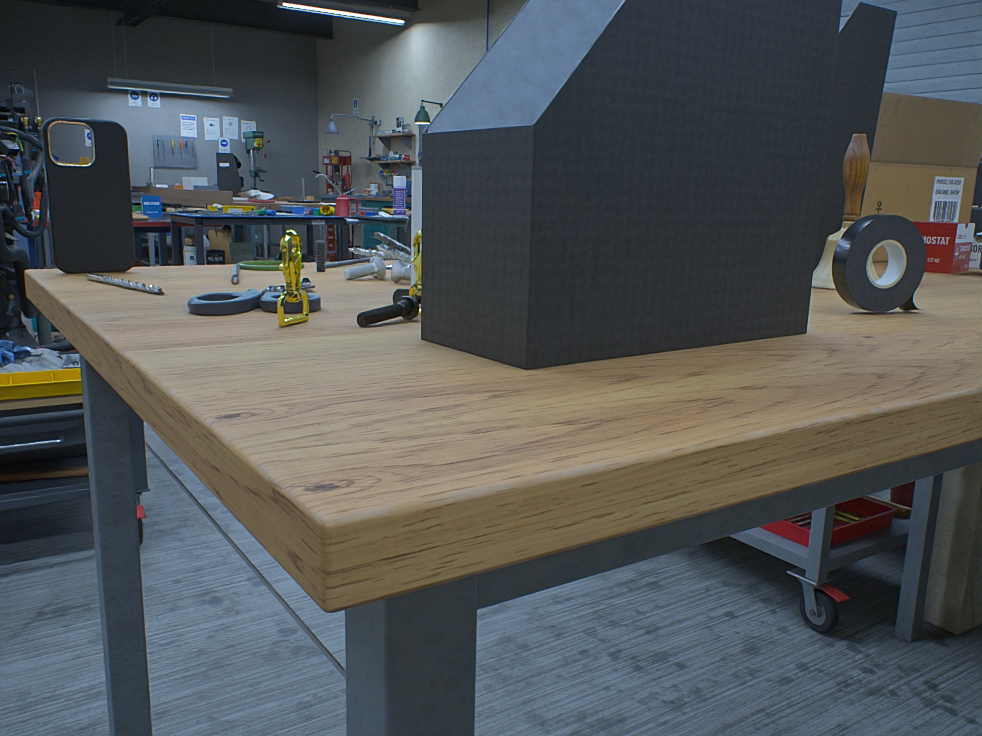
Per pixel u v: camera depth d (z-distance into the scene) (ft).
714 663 6.044
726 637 6.405
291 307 2.043
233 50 38.938
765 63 1.686
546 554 0.944
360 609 1.064
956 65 15.963
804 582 6.496
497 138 1.458
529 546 0.925
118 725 3.130
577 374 1.441
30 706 5.361
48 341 10.797
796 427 1.156
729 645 6.292
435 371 1.436
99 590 3.090
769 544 6.721
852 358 1.649
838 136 3.349
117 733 3.134
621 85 1.471
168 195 18.556
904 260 2.281
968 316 2.305
